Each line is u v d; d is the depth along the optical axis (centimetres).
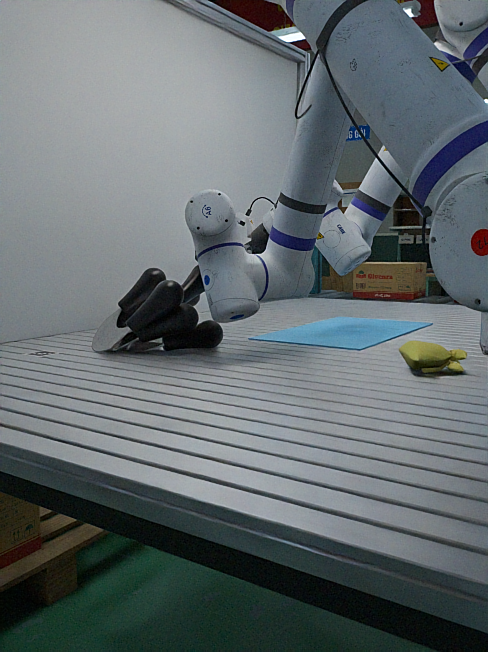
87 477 64.8
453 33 131.4
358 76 84.0
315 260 384.8
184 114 193.9
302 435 74.8
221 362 120.8
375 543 47.9
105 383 104.3
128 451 69.4
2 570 177.3
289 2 94.8
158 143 185.1
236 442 72.3
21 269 148.7
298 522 51.6
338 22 86.2
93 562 208.7
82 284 164.7
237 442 72.3
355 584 47.5
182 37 190.6
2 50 140.5
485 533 49.4
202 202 120.5
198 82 198.5
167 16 184.4
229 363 119.7
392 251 636.8
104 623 175.2
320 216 124.5
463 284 70.5
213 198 120.5
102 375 109.5
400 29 82.0
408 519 52.0
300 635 169.3
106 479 63.0
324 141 116.0
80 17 157.9
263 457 67.2
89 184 164.2
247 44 219.4
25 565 180.0
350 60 84.9
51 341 149.1
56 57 152.7
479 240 68.3
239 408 87.1
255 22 690.5
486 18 125.7
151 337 131.2
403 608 46.6
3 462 72.3
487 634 43.2
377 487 58.8
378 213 157.3
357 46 83.8
